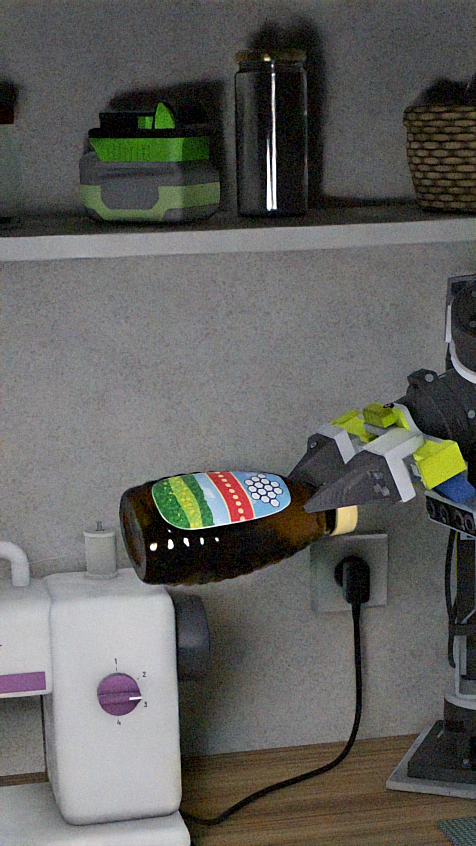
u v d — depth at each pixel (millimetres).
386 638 1905
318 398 1796
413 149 1614
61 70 1636
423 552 1880
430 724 1953
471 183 1576
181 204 1538
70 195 1674
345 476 1234
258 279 1741
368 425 1290
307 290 1756
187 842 1532
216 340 1752
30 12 1615
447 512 1321
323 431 1318
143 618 1481
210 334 1748
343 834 1683
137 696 1482
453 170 1579
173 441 1776
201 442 1783
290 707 1907
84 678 1487
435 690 1940
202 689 1876
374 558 1850
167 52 1652
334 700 1916
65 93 1643
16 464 1748
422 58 1707
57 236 1471
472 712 1773
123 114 1552
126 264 1707
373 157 1727
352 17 1679
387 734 1945
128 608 1477
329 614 1880
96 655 1482
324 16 1673
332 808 1745
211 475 1245
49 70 1634
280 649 1881
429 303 1789
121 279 1711
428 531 1873
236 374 1768
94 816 1534
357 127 1714
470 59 1717
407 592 1892
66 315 1710
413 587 1892
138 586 1508
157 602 1483
